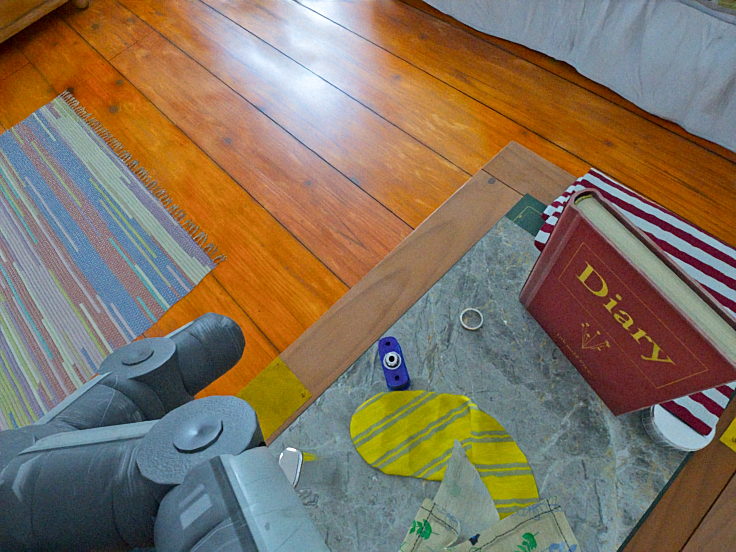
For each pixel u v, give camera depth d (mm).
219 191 1493
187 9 2050
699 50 1134
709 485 295
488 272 389
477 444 314
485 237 405
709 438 288
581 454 313
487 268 391
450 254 407
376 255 1287
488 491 301
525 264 387
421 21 1748
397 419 341
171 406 102
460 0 1615
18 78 2010
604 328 271
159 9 2089
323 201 1407
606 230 231
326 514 320
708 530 284
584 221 234
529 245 395
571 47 1427
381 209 1359
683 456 303
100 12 2166
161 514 51
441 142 1445
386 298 396
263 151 1547
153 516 55
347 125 1544
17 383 1265
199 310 1292
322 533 315
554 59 1543
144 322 1297
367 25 1787
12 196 1635
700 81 1169
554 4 1374
